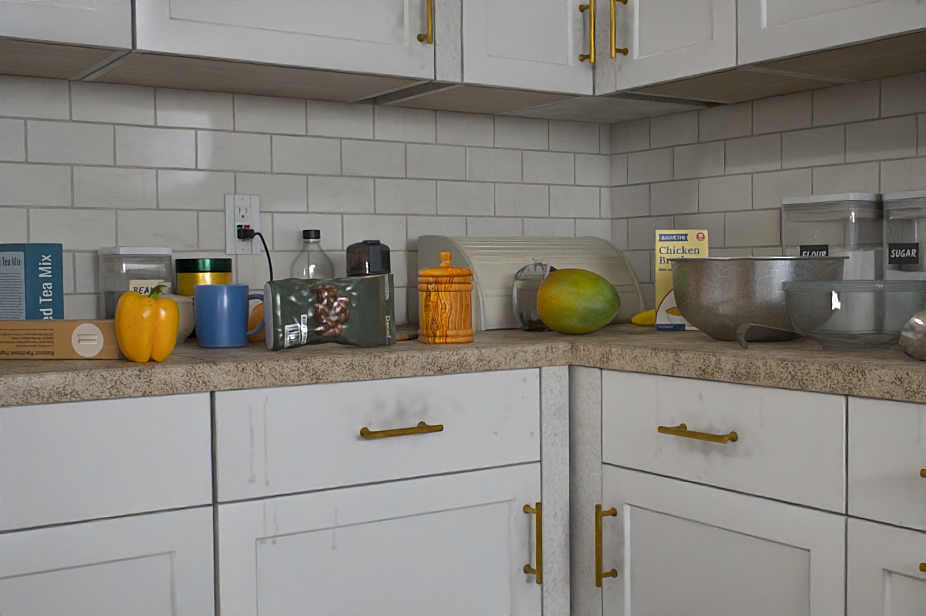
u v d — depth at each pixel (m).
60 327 1.508
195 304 1.707
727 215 2.346
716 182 2.369
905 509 1.299
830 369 1.372
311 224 2.223
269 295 1.610
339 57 1.892
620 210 2.626
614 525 1.730
